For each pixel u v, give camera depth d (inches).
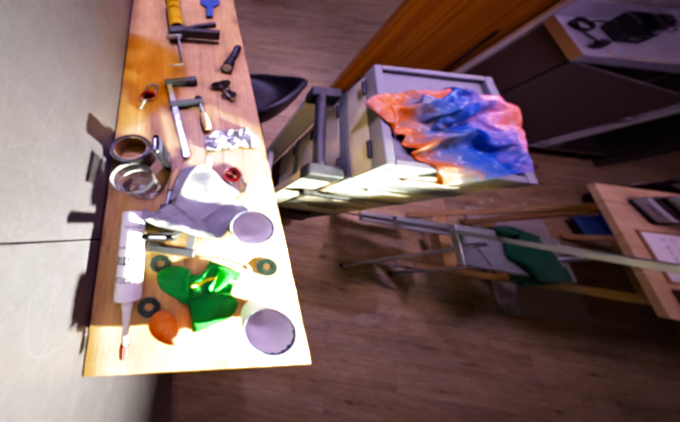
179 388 43.84
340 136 23.58
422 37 53.10
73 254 13.30
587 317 49.85
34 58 10.97
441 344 47.58
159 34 27.73
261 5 102.45
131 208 17.95
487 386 44.67
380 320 49.32
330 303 50.61
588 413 43.14
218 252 16.58
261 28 94.89
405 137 16.94
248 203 18.28
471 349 47.28
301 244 56.19
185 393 43.53
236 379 44.56
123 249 14.88
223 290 15.41
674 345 48.12
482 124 17.43
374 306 50.48
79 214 14.21
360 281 52.68
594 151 62.18
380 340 47.72
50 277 11.20
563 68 39.54
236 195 18.11
